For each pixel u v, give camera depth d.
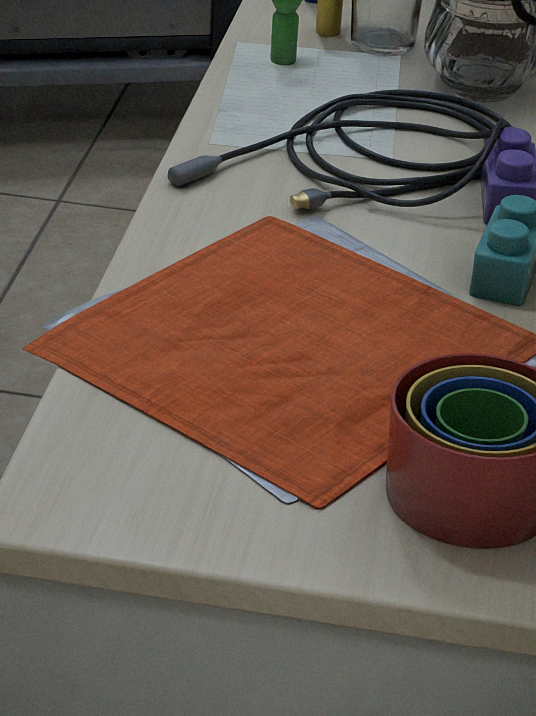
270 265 1.050
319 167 1.167
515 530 0.835
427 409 0.858
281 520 0.848
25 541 0.825
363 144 1.199
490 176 1.103
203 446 0.896
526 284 1.023
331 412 0.924
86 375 0.942
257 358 0.964
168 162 1.162
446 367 0.870
